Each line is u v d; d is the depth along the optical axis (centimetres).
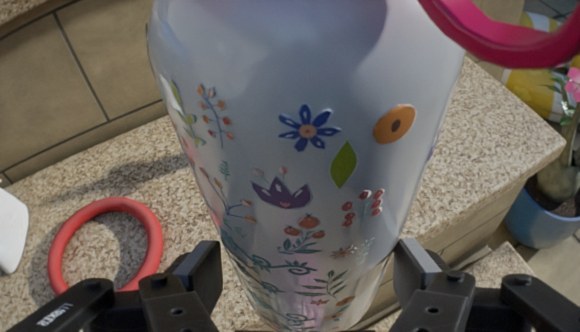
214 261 13.9
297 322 16.6
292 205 8.5
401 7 6.0
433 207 41.8
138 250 41.4
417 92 6.6
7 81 40.8
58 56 42.6
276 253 10.8
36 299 37.8
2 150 46.5
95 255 41.3
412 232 40.1
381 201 9.0
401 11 6.0
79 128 50.9
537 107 112.4
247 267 13.1
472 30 5.0
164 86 7.5
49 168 50.7
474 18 5.2
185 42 6.5
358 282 13.4
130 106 52.7
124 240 42.3
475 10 5.2
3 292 38.3
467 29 5.1
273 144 6.9
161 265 40.0
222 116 6.8
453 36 5.3
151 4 44.1
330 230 9.5
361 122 6.6
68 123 49.5
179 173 48.0
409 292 12.1
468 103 51.8
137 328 9.9
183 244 41.5
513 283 9.3
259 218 9.4
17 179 50.9
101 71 47.0
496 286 61.0
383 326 59.3
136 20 44.6
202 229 42.6
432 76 6.7
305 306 14.5
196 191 46.0
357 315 18.2
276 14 5.8
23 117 45.3
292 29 5.8
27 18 37.2
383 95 6.4
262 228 9.8
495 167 44.4
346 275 12.3
